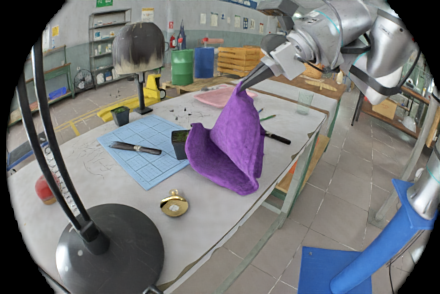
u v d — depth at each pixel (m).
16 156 1.229
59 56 2.930
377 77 0.291
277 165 0.440
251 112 0.371
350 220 1.157
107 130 0.546
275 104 0.786
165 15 4.818
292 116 0.691
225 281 0.709
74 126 2.181
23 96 0.074
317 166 1.693
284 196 1.156
